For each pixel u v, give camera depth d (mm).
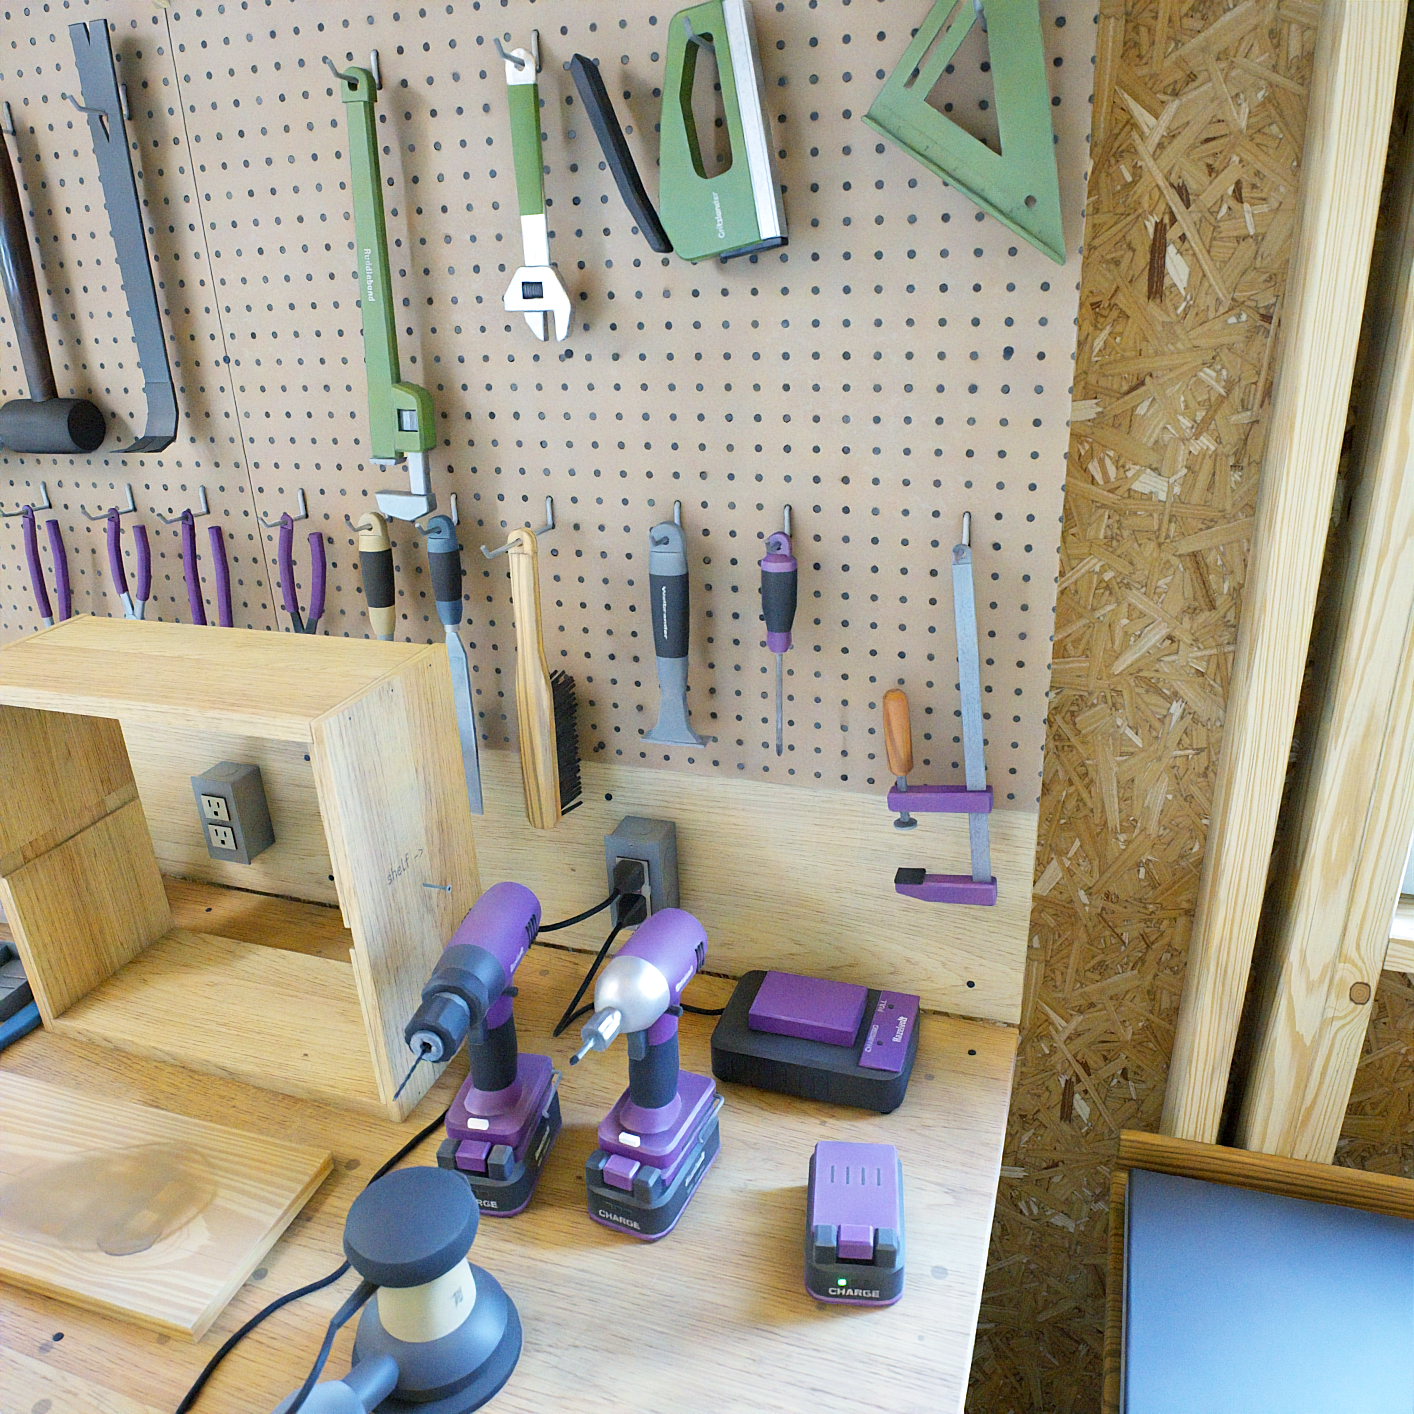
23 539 1298
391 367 1005
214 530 1154
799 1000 1056
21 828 1097
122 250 1063
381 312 987
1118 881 1193
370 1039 994
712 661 1063
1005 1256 1447
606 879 1214
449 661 1117
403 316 1029
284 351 1085
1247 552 1025
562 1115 1029
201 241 1068
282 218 1031
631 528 1037
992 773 1014
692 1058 1094
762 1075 1032
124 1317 836
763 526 995
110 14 1007
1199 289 956
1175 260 954
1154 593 1067
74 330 1158
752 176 837
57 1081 1093
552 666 1124
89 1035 1140
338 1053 1091
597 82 862
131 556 1252
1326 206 787
